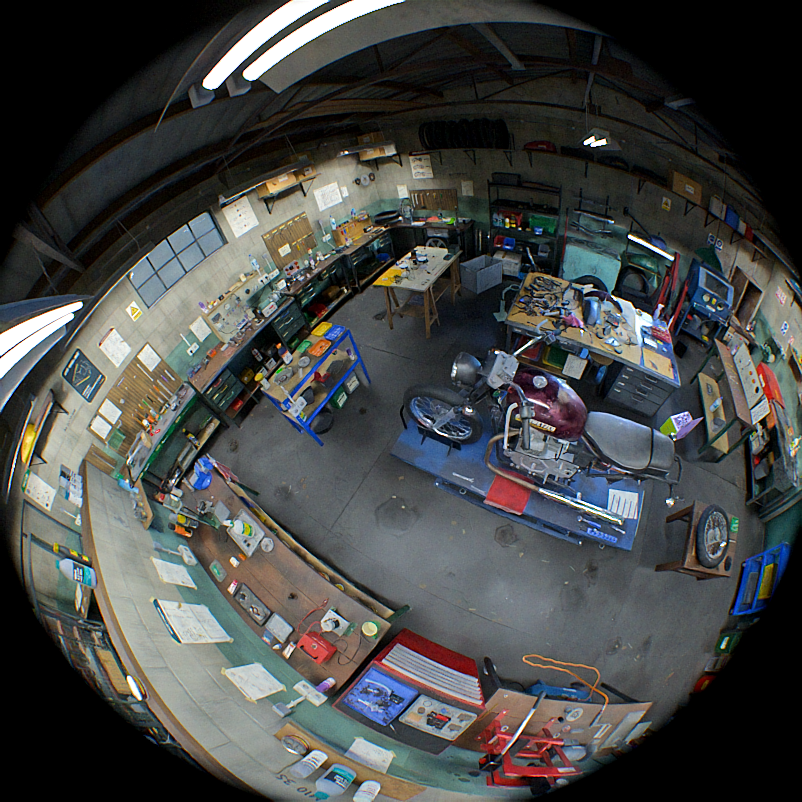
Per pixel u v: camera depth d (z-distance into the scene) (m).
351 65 0.953
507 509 1.700
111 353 1.804
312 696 0.695
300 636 1.050
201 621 0.805
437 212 4.389
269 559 1.373
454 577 1.866
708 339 2.280
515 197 3.360
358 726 0.585
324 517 2.393
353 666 0.919
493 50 0.737
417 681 0.797
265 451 2.989
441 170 3.576
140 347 2.161
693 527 1.036
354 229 4.325
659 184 1.445
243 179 2.356
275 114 0.994
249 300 3.385
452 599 1.751
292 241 3.552
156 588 0.747
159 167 1.064
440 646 1.482
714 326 2.219
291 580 1.279
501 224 3.442
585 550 1.694
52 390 1.014
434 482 2.419
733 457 1.387
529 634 1.395
